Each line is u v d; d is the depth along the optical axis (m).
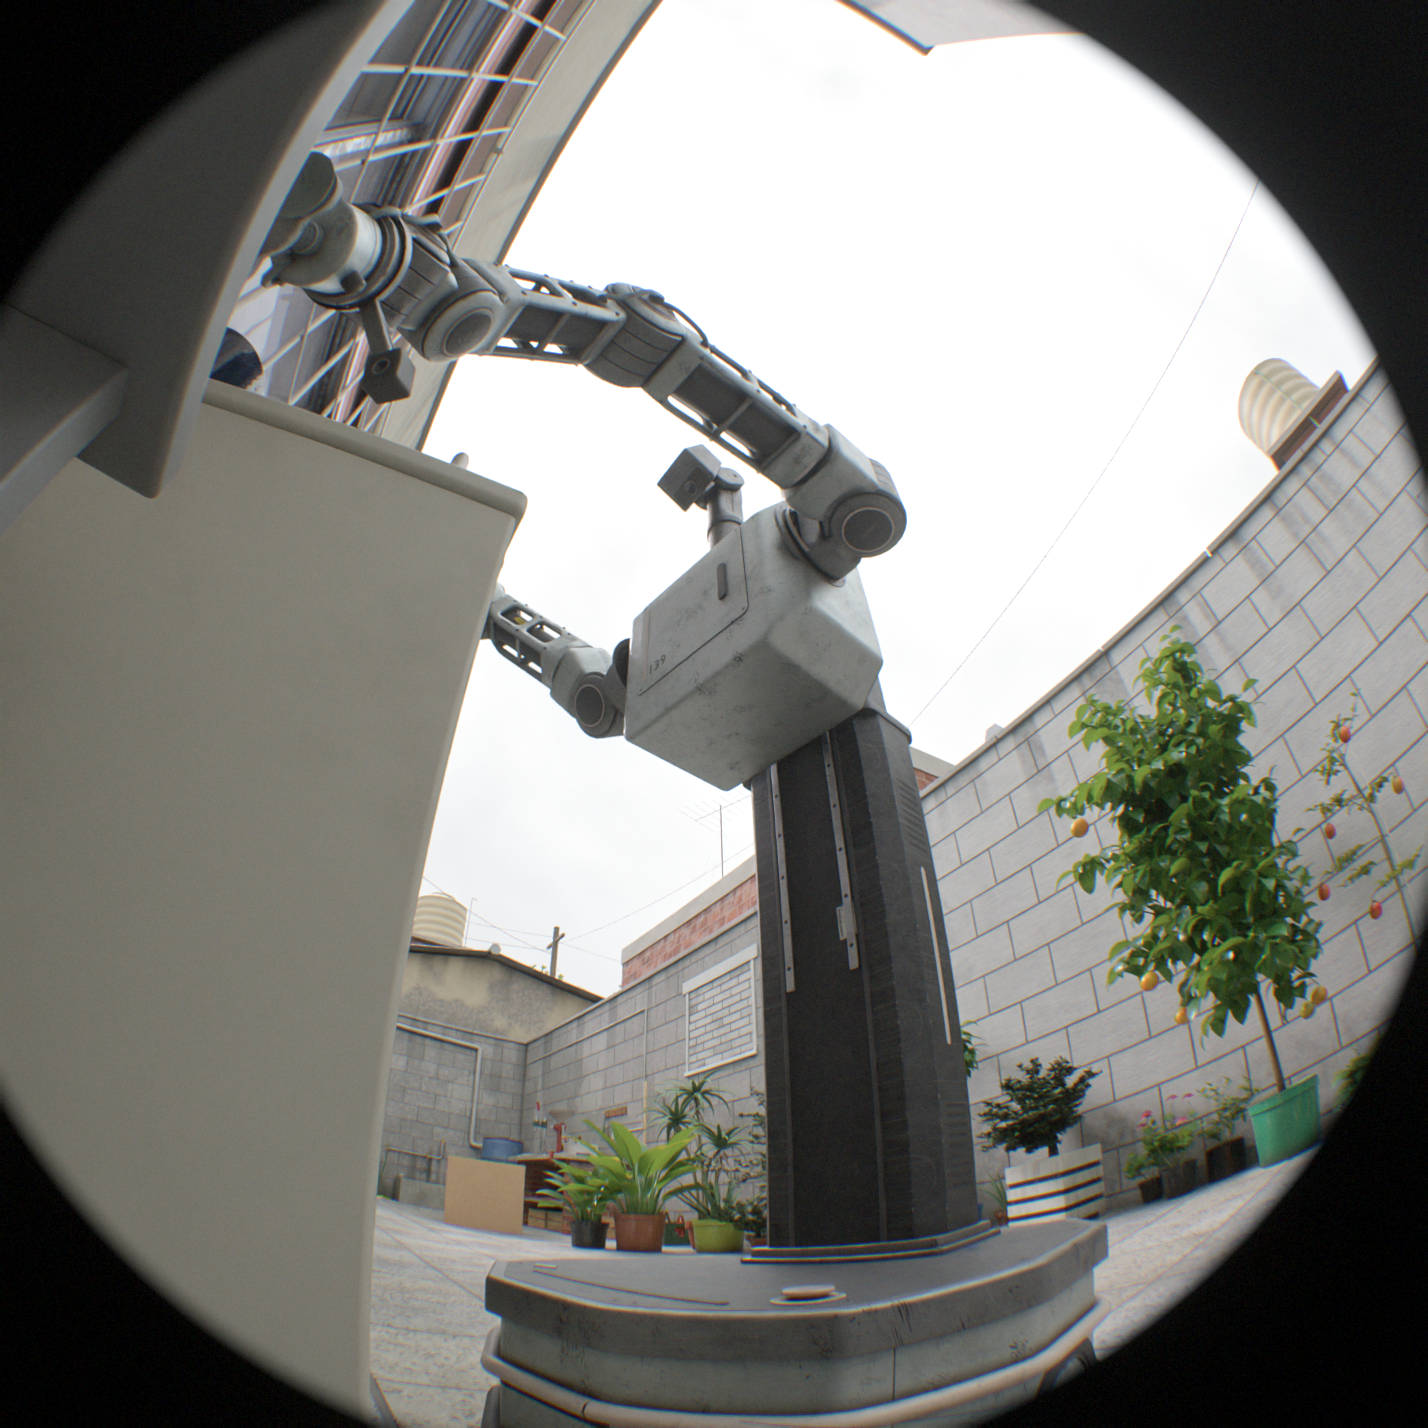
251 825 0.185
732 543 0.913
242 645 0.216
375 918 0.191
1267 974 1.268
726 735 0.885
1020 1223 1.905
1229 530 2.482
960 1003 3.208
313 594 0.245
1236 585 2.422
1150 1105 1.991
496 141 1.155
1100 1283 0.789
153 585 0.206
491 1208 4.196
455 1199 4.166
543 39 0.949
